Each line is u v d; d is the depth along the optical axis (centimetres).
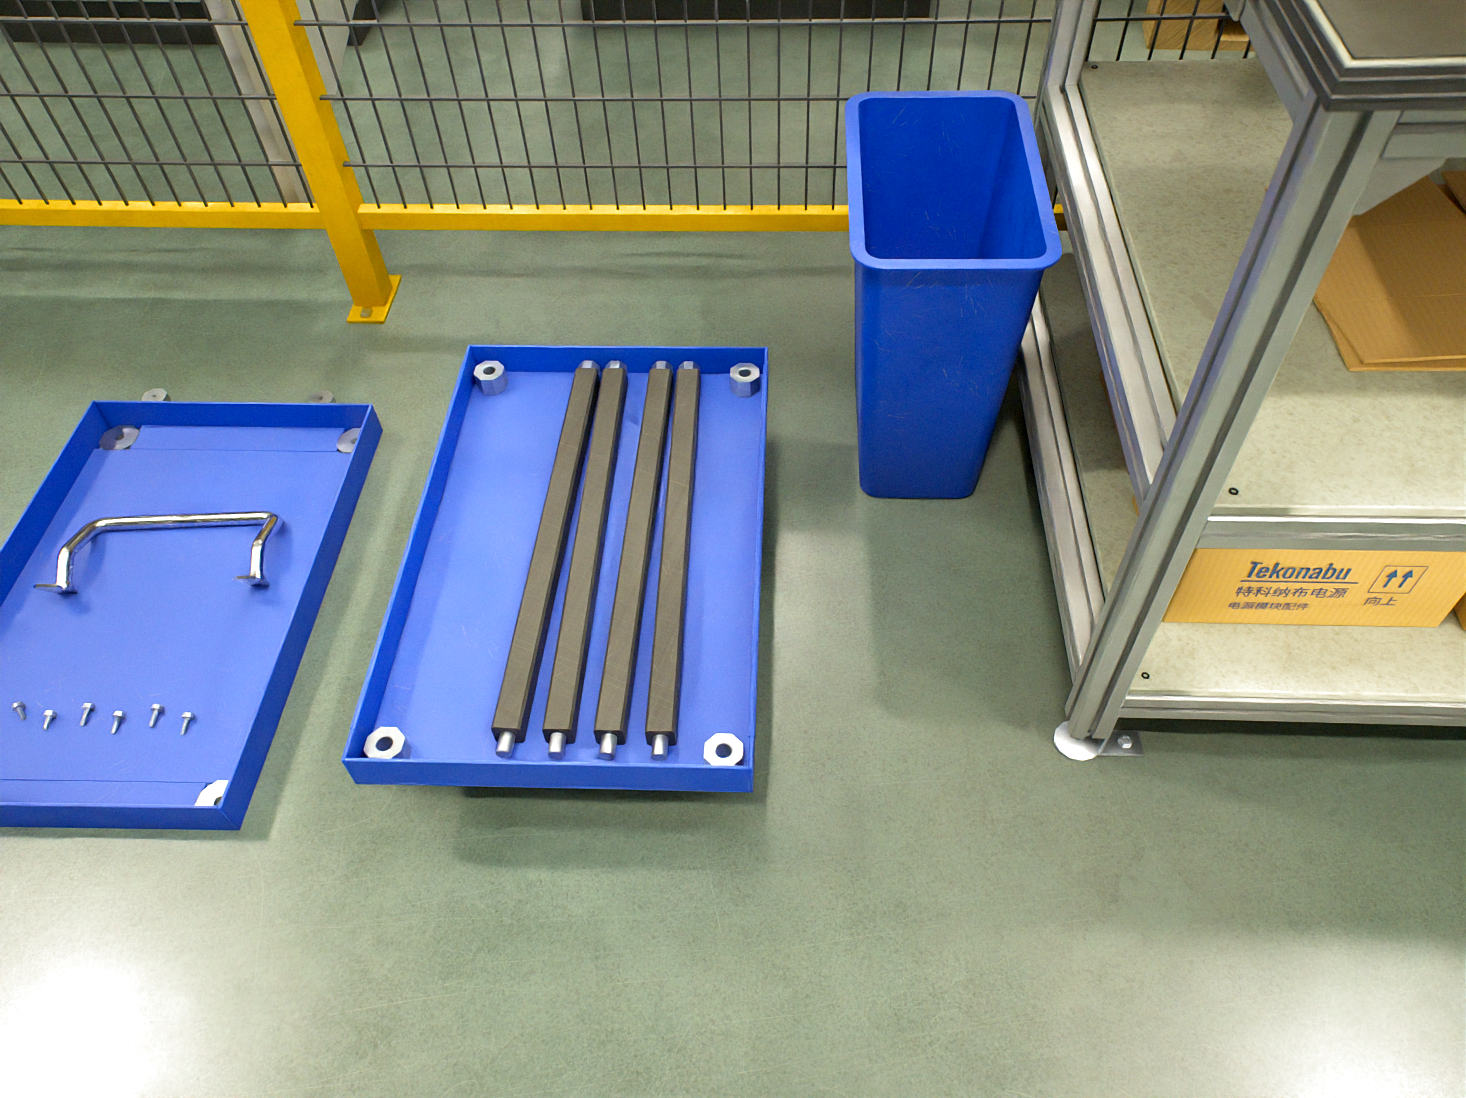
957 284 117.9
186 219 166.6
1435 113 63.5
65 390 165.9
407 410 161.4
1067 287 153.5
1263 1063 102.2
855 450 153.9
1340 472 92.1
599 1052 104.1
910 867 114.8
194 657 133.3
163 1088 103.3
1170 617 116.0
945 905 112.2
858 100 136.7
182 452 155.8
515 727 109.9
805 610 136.4
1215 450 86.0
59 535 146.3
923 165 143.4
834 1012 105.8
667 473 135.8
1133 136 125.9
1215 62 135.9
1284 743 123.1
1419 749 122.3
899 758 122.9
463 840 118.0
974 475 143.7
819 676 130.1
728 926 111.4
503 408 144.1
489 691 116.2
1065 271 155.8
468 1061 103.9
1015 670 130.0
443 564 127.4
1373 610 113.5
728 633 120.2
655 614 118.7
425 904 113.7
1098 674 109.3
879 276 117.5
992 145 140.9
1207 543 93.2
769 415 158.9
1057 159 129.9
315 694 130.4
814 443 155.0
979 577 139.0
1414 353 99.4
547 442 139.8
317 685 131.2
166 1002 108.3
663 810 119.6
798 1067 102.8
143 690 130.4
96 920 113.7
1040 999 106.2
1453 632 115.2
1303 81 67.1
